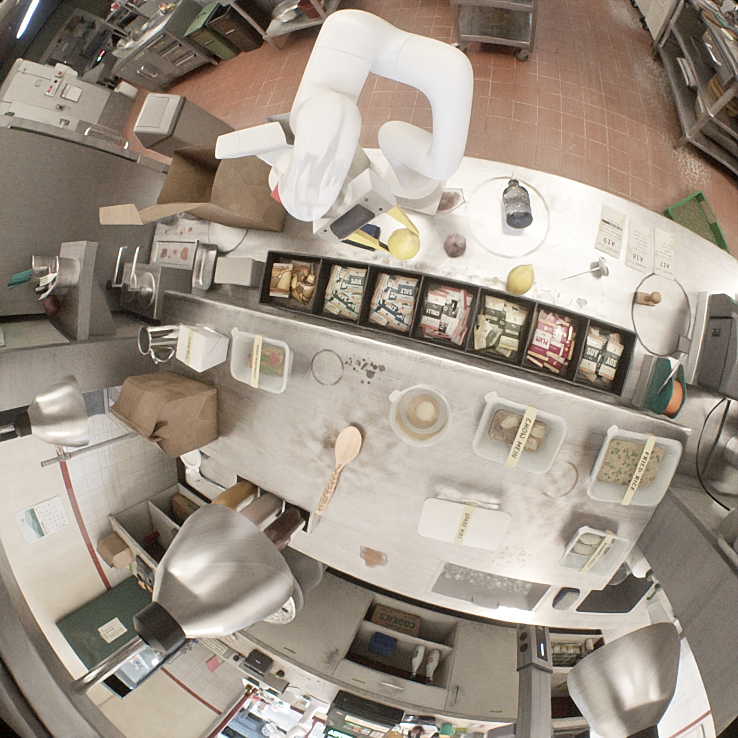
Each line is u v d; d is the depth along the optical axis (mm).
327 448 716
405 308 732
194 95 2087
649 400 523
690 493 438
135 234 1013
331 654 1258
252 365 686
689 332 506
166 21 1114
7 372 387
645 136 999
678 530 346
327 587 1806
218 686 1979
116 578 1665
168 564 211
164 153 1655
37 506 1033
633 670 106
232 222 783
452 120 328
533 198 624
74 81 1434
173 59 1642
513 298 653
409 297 722
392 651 1423
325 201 350
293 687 1206
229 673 2239
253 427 788
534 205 626
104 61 2244
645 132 991
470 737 786
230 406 809
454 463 618
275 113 1797
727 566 163
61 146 515
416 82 286
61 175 575
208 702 1682
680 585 258
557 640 1391
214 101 1996
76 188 662
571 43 1001
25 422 310
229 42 1666
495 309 663
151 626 151
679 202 947
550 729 468
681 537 327
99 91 1900
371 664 1578
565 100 1155
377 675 1147
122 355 769
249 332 755
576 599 640
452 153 400
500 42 1057
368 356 654
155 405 636
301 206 343
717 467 471
